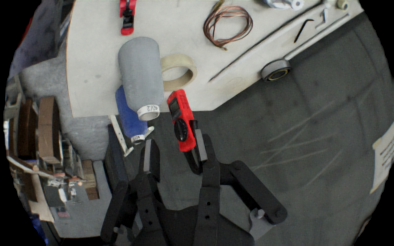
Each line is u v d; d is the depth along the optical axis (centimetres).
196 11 16.3
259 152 53.1
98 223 319.7
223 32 22.2
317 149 35.9
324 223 27.1
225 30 21.8
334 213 24.8
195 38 21.9
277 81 46.0
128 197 9.7
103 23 11.9
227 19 19.2
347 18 12.6
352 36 17.3
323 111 34.1
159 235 6.0
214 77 36.4
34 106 60.8
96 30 12.2
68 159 212.8
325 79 32.1
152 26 16.4
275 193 47.3
